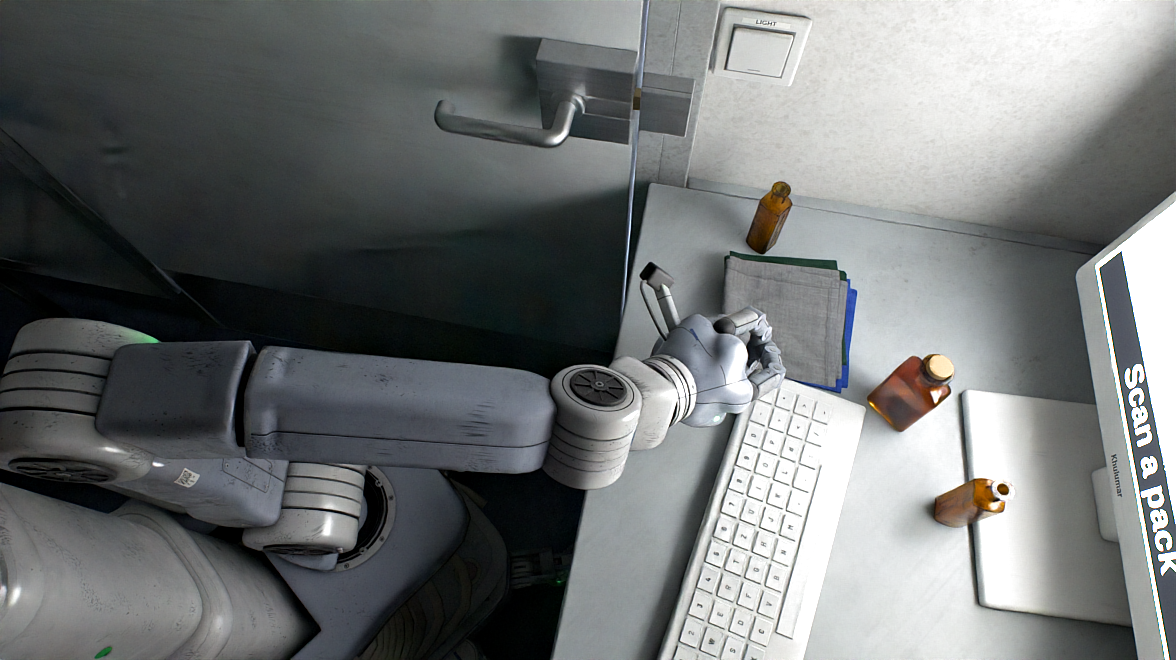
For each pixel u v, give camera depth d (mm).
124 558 580
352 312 1523
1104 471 708
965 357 801
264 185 1115
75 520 558
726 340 614
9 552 449
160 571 620
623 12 680
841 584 703
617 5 674
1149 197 778
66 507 565
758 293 821
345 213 1143
